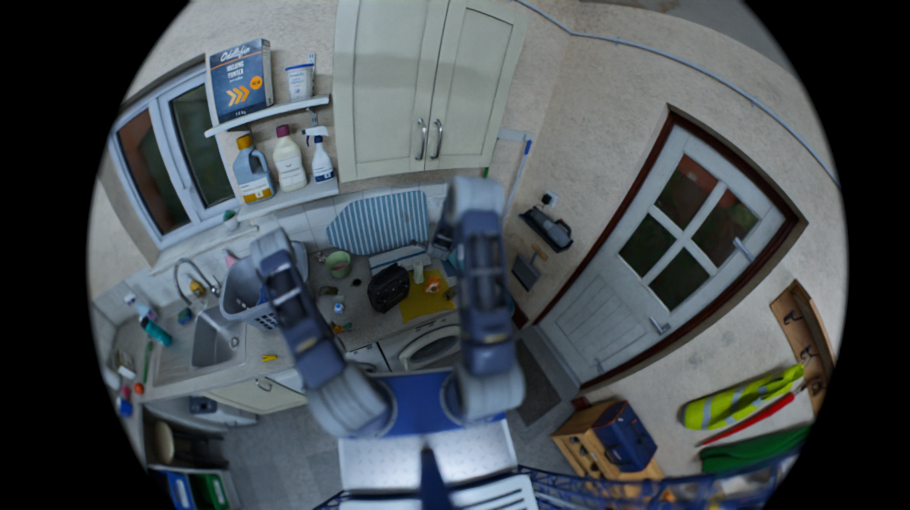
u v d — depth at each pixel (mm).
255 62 245
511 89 907
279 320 290
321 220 921
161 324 376
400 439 411
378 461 359
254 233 728
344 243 981
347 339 760
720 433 426
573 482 260
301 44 353
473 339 339
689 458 561
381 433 383
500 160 1259
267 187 546
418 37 380
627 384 1063
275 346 639
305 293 344
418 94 515
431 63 454
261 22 196
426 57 433
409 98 518
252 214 519
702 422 497
